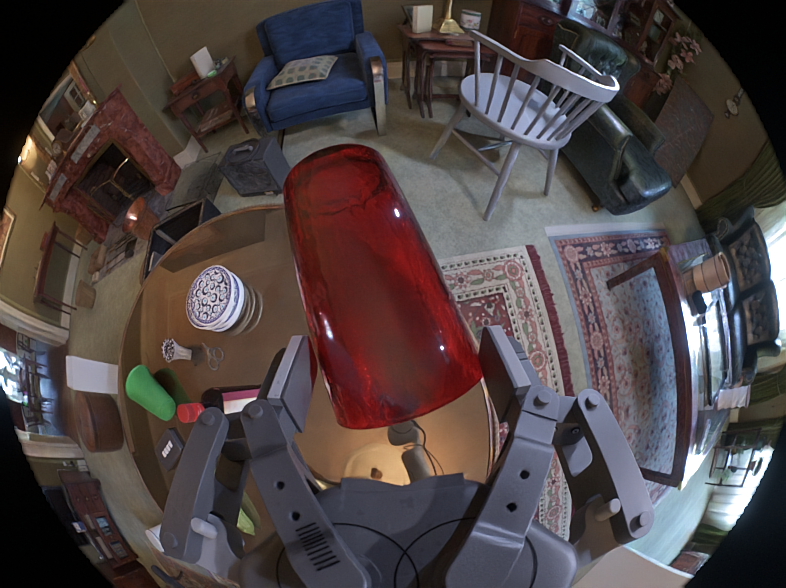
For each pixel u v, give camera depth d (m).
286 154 1.340
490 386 0.100
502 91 0.813
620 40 0.599
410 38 0.885
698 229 1.276
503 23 0.905
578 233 1.184
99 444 0.555
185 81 0.803
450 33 0.889
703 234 1.266
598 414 0.060
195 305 0.339
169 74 0.749
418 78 1.216
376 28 1.091
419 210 1.209
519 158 1.320
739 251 0.598
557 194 1.253
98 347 1.009
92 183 0.856
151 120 0.828
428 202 1.221
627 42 0.596
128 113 0.598
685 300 0.594
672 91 0.703
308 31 0.845
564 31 0.557
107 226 1.290
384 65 0.907
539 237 1.174
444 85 1.543
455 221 1.193
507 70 1.250
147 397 0.286
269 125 1.069
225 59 0.870
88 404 0.595
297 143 1.364
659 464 0.776
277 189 1.167
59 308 0.883
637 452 0.836
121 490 0.677
